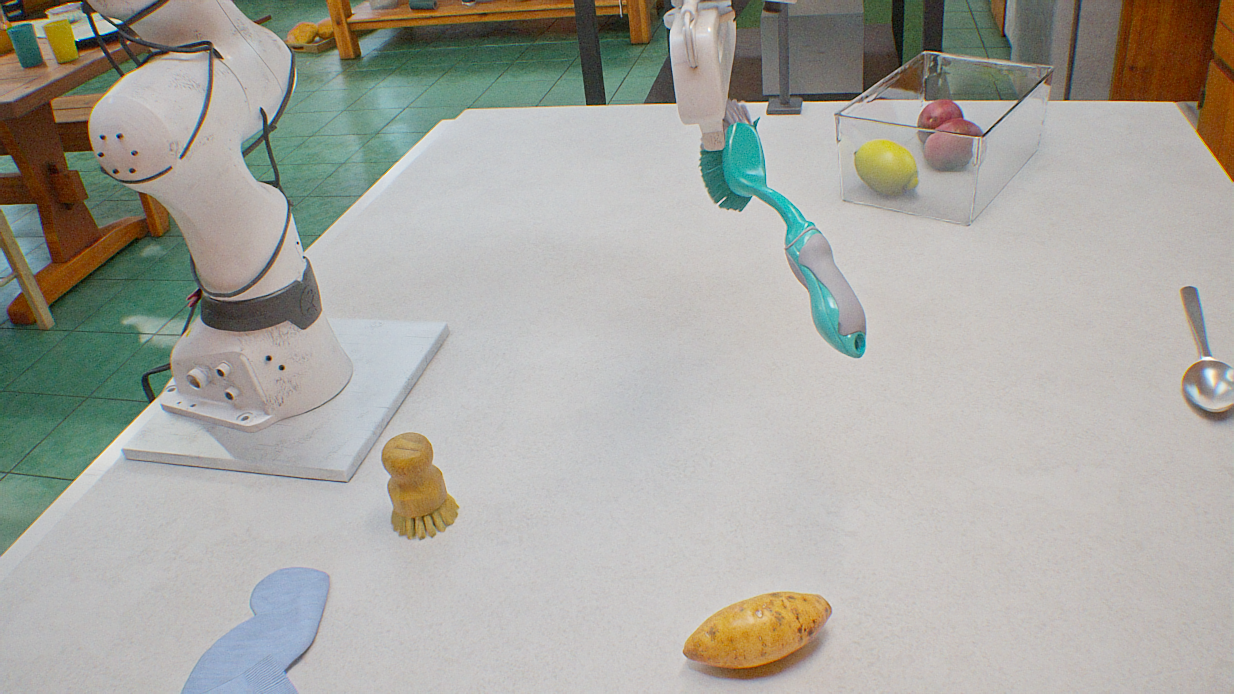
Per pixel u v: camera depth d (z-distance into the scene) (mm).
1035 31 3039
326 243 1447
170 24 879
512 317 1191
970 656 696
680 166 1537
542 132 1741
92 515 948
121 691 751
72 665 779
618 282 1237
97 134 811
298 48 5448
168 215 3384
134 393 2479
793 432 942
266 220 946
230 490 960
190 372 1019
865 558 792
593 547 839
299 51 5394
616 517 869
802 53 3083
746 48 3662
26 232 3558
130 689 752
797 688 692
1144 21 2625
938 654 701
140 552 893
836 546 807
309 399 1036
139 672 767
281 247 968
